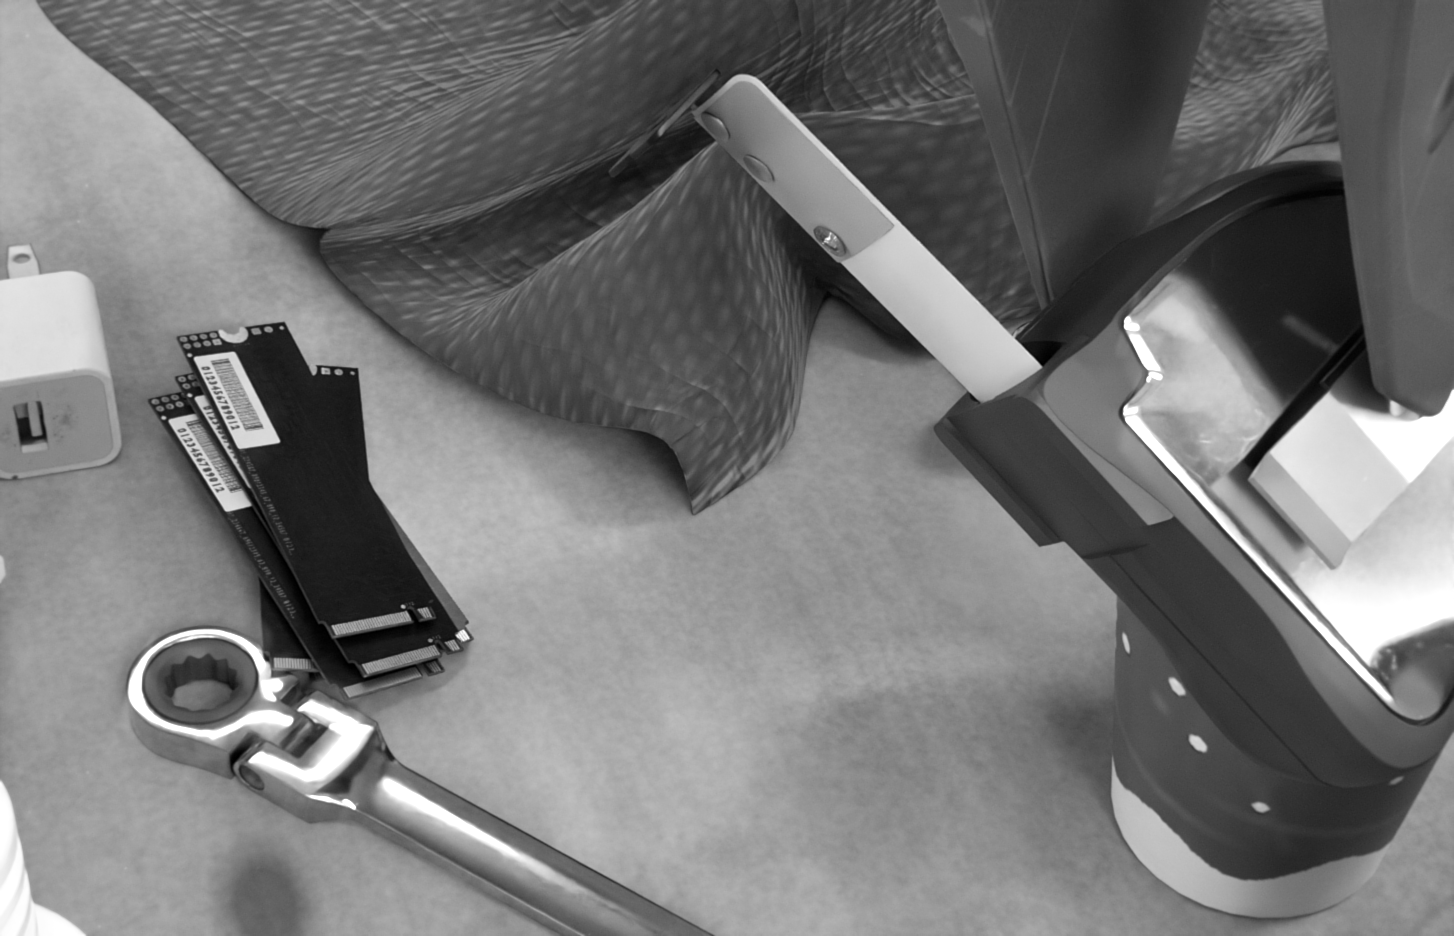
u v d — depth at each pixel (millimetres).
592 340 550
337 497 530
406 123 622
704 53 604
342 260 583
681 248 552
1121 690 474
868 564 542
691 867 490
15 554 535
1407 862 497
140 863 486
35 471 547
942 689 520
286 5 656
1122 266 376
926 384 577
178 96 631
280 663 506
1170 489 366
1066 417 363
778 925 482
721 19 607
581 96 595
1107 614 535
